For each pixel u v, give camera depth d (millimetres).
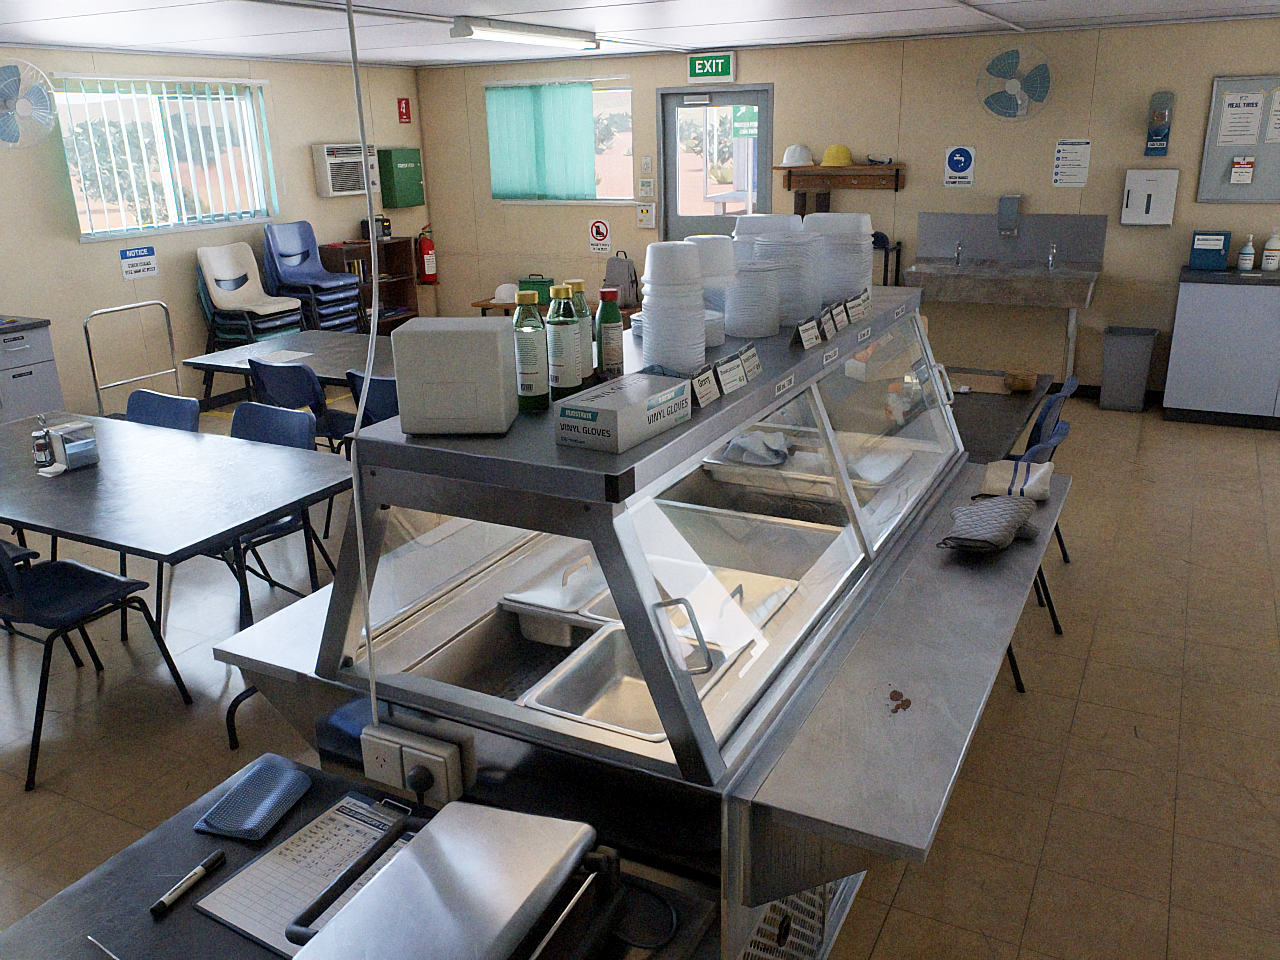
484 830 1464
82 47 6140
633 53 7776
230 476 3473
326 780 1828
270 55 7146
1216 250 6267
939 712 1715
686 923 1479
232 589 4401
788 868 1536
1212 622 3902
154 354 6856
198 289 7095
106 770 3163
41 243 6093
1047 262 6890
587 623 2009
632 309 8178
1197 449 5901
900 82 6992
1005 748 3157
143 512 3159
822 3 4843
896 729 1670
